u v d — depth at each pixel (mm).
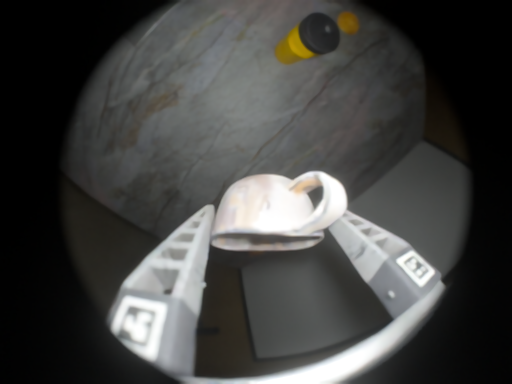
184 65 237
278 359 400
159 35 168
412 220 453
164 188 423
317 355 392
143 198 422
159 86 248
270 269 785
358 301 425
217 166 427
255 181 99
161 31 164
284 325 527
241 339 626
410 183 535
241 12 184
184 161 389
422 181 488
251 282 798
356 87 349
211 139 372
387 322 288
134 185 382
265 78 304
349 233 66
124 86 210
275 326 544
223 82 289
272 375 391
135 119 272
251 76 295
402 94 375
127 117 260
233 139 388
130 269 863
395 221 510
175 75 245
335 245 648
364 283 457
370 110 408
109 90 195
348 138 467
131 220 463
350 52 275
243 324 696
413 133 523
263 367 444
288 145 438
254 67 282
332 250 643
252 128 381
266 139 411
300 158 478
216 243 118
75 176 267
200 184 451
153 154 347
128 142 299
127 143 299
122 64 173
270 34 232
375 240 53
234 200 92
